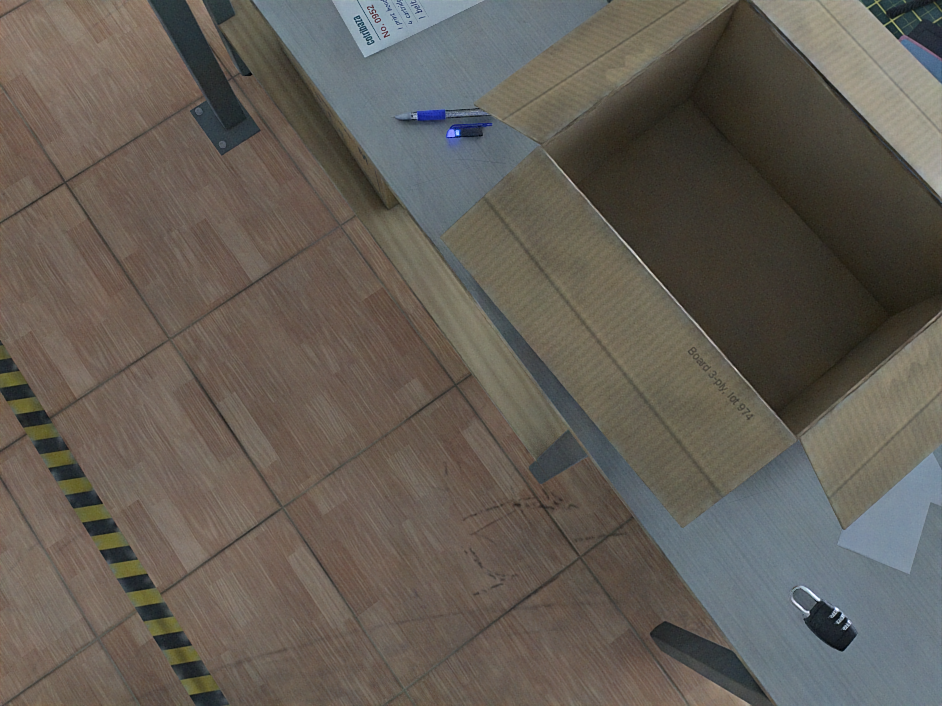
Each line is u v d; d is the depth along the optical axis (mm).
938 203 678
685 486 655
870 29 738
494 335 1493
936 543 792
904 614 779
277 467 1640
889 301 817
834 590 782
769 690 764
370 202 1539
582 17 896
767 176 850
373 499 1630
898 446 681
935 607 780
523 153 865
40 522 1613
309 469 1640
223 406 1662
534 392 1473
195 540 1610
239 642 1574
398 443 1652
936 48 881
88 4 1833
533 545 1617
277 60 1593
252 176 1759
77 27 1821
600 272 668
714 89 828
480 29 892
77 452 1640
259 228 1736
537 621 1589
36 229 1729
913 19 897
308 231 1736
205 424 1654
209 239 1730
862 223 773
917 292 772
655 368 659
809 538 791
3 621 1576
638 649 1581
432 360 1686
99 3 1833
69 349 1680
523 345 824
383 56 884
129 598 1586
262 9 893
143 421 1654
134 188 1750
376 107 872
